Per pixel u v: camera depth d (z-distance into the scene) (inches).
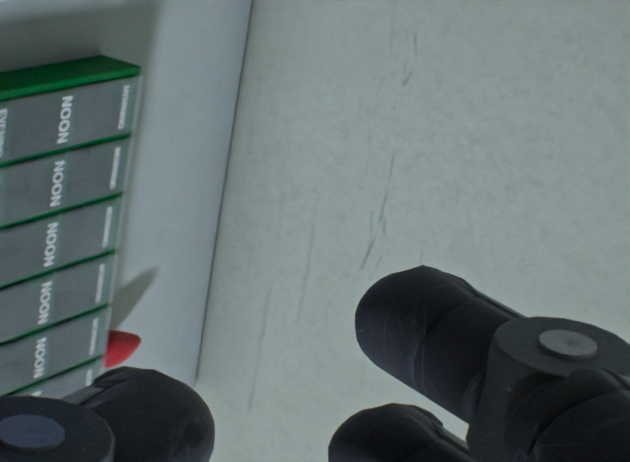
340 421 28.13
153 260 26.52
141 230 25.75
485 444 5.55
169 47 24.04
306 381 28.30
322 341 27.68
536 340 5.53
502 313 5.79
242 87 26.69
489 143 23.90
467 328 5.72
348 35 24.85
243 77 26.59
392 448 6.26
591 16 21.94
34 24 20.85
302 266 27.32
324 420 28.38
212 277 28.86
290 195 26.90
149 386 6.33
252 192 27.44
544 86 22.89
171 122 25.08
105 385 6.36
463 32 23.45
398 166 25.19
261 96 26.49
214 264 28.70
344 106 25.44
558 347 5.45
